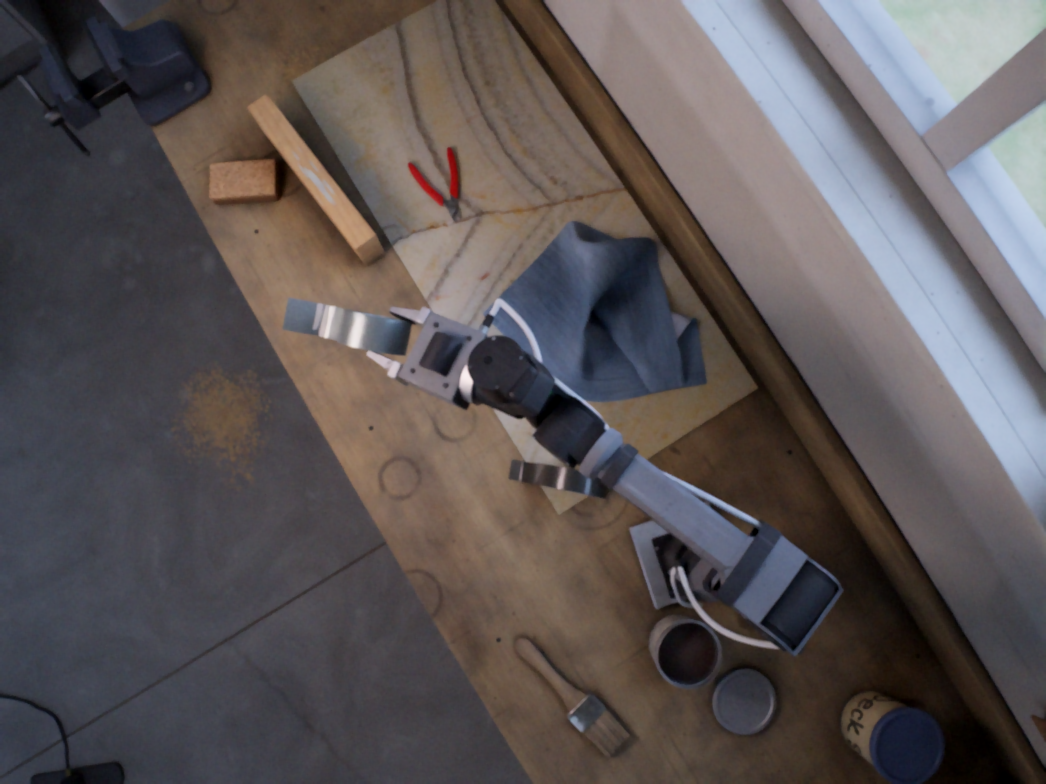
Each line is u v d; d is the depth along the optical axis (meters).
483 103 1.191
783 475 1.119
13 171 2.113
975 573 0.892
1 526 1.973
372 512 1.105
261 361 2.043
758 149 0.826
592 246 1.088
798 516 1.111
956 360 0.684
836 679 1.079
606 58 1.047
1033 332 0.668
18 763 1.888
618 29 0.963
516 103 1.192
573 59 1.111
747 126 0.819
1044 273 0.652
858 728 1.007
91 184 2.109
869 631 1.089
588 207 1.169
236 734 1.909
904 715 0.959
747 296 1.073
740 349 1.144
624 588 1.094
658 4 0.838
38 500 1.985
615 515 1.108
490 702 1.070
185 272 2.075
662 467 1.119
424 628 1.953
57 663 1.926
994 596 0.877
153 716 1.912
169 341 2.048
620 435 0.723
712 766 1.060
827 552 1.104
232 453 2.008
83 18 2.183
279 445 2.013
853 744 1.025
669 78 0.917
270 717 1.916
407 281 1.153
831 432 1.039
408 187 1.170
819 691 1.076
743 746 1.065
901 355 0.792
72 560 1.964
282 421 2.022
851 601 1.094
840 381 0.955
